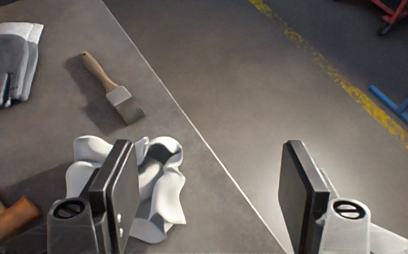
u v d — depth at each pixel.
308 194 0.109
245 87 1.848
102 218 0.106
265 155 1.627
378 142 1.690
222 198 0.581
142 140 0.588
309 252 0.111
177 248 0.534
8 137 0.629
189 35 2.048
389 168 1.614
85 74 0.717
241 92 1.828
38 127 0.643
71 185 0.529
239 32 2.079
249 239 0.545
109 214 0.112
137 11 2.146
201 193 0.584
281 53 1.996
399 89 1.881
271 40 2.052
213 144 1.649
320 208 0.109
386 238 0.098
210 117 1.733
